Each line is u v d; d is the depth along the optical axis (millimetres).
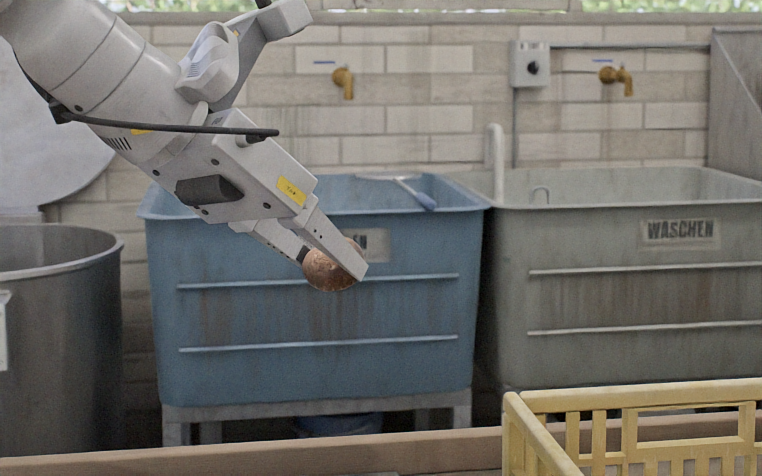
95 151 2557
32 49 645
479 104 2797
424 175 2716
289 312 2137
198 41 717
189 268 2089
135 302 2704
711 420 933
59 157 2544
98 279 2165
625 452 779
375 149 2762
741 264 2274
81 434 2138
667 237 2243
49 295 2056
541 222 2193
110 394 2226
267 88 2700
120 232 2681
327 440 886
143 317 2711
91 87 656
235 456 867
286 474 875
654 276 2254
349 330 2163
